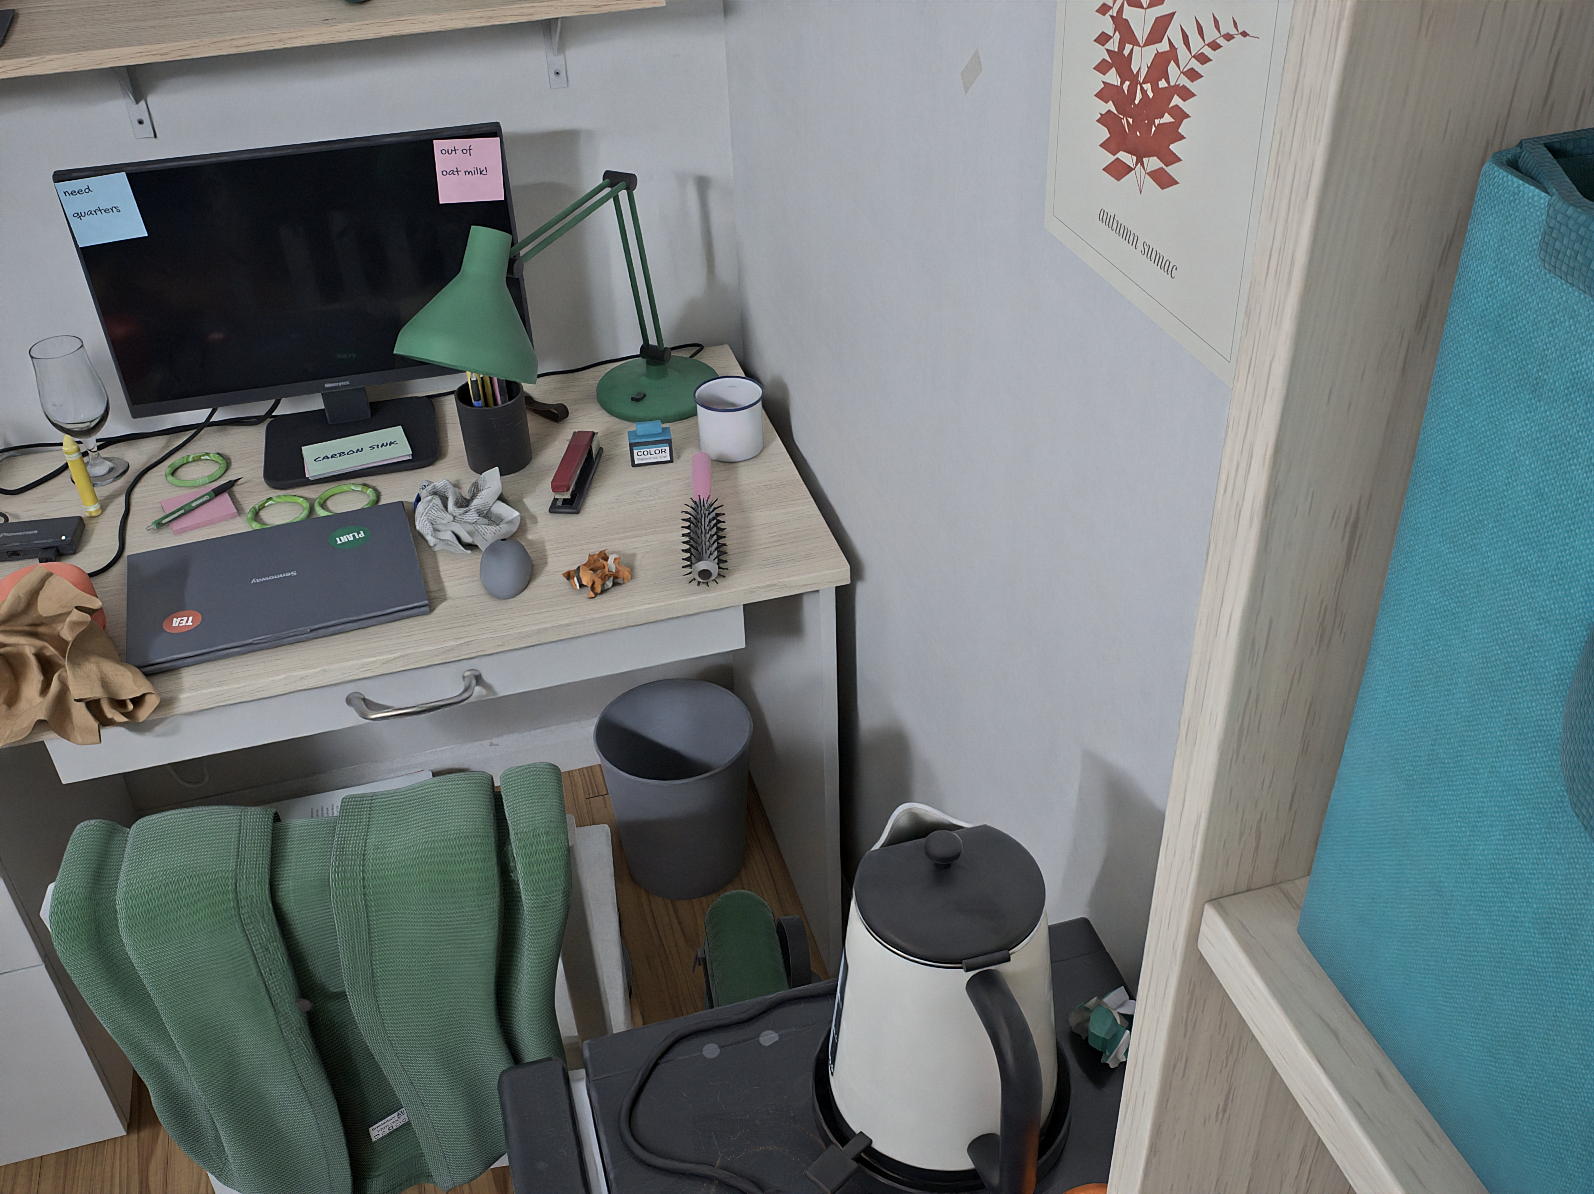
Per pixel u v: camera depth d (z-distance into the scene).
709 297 2.191
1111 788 1.204
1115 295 1.032
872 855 0.977
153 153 1.877
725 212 2.124
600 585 1.730
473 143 1.817
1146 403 1.018
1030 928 0.928
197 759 2.402
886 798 1.925
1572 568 0.266
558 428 2.043
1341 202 0.286
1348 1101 0.349
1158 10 0.903
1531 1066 0.304
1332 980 0.371
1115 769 1.189
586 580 1.726
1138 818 1.164
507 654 1.733
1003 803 1.474
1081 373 1.110
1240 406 0.324
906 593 1.660
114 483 1.965
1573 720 0.258
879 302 1.554
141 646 1.658
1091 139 1.018
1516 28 0.276
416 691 1.727
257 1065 1.234
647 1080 1.108
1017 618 1.337
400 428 2.014
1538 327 0.261
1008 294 1.216
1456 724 0.305
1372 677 0.331
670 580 1.760
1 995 1.813
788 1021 1.146
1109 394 1.071
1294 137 0.287
